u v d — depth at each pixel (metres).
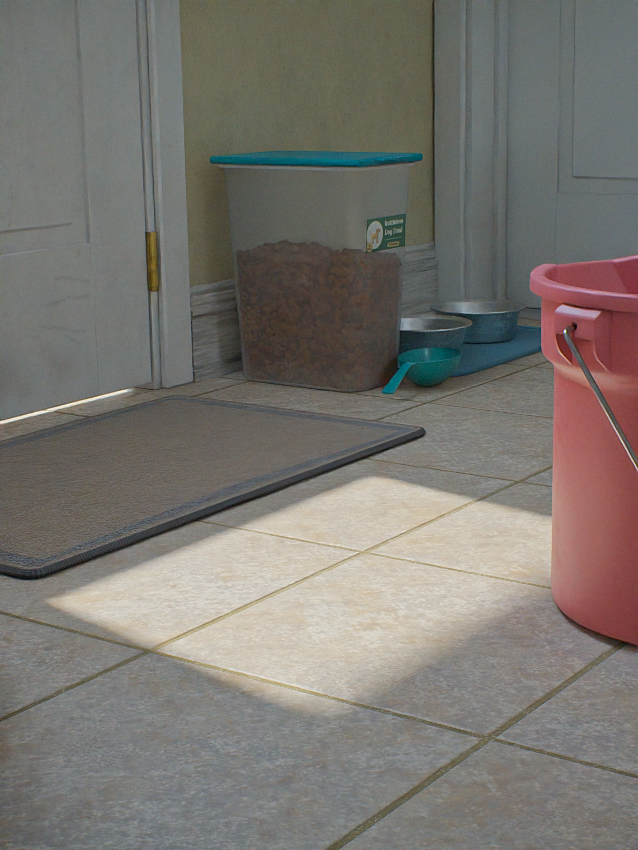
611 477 1.300
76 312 2.280
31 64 2.157
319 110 2.708
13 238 2.174
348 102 2.776
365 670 1.285
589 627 1.350
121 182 2.326
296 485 1.862
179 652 1.333
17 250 2.183
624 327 1.252
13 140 2.146
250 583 1.509
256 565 1.563
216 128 2.487
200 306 2.494
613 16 2.907
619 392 1.280
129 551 1.616
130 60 2.313
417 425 2.163
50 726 1.186
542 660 1.300
